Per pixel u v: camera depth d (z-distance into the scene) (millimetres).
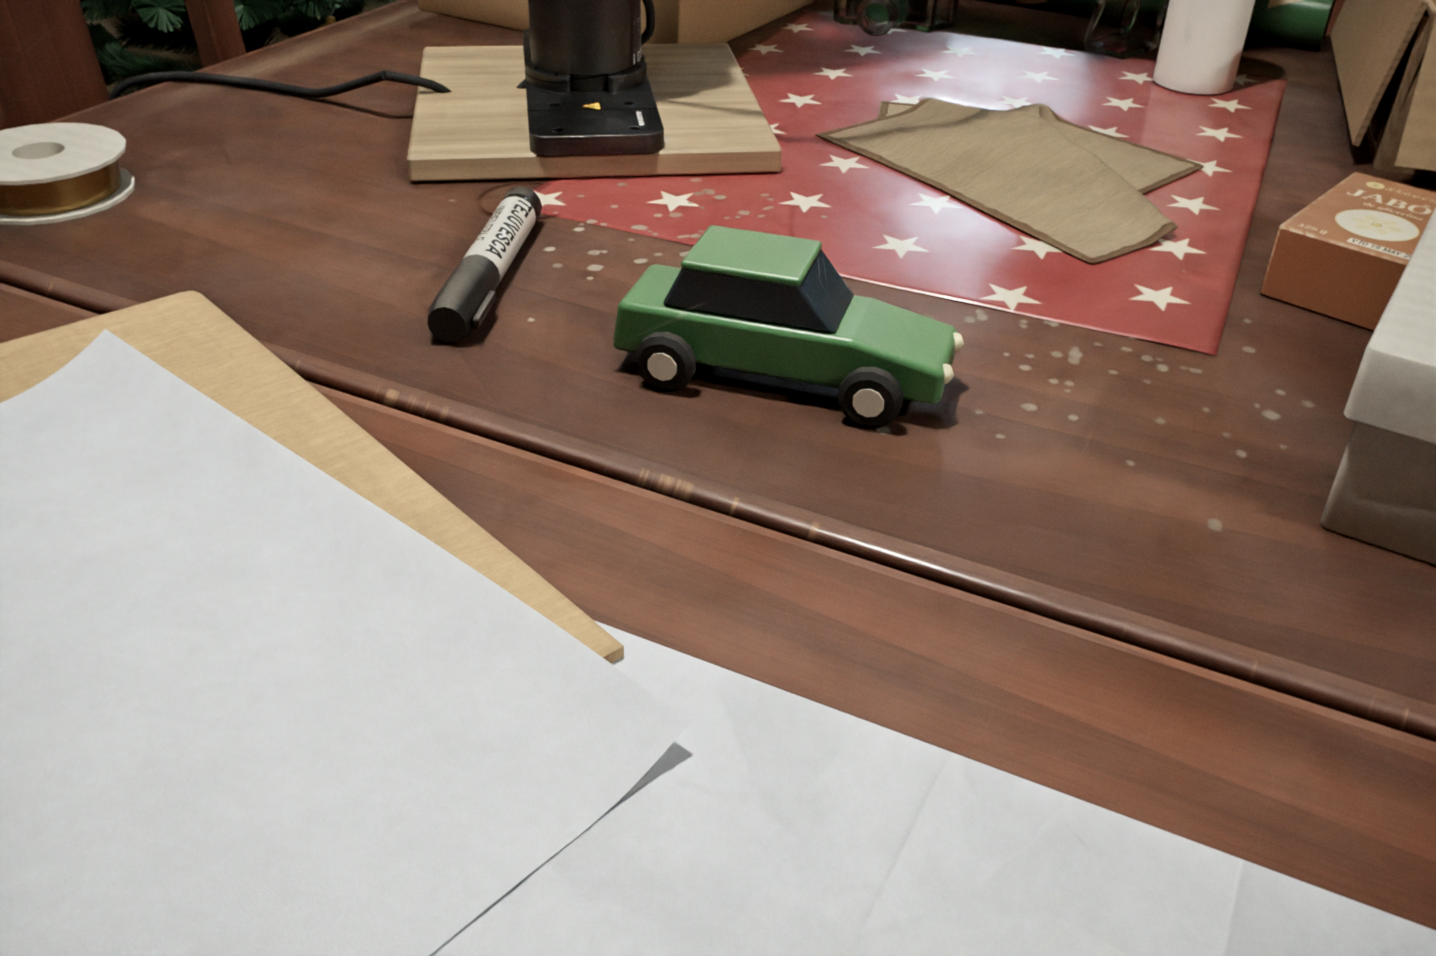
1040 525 438
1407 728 368
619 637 384
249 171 681
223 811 320
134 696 353
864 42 906
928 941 300
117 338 491
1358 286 558
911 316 502
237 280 575
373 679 361
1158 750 353
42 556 402
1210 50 811
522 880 311
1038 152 693
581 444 472
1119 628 399
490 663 363
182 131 728
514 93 751
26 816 318
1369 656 387
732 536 429
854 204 664
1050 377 522
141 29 2217
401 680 360
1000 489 455
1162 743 355
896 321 497
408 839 317
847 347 480
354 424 471
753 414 493
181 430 453
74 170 619
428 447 468
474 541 415
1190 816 334
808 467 464
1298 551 430
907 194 677
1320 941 303
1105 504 449
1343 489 429
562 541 424
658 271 522
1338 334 559
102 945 289
